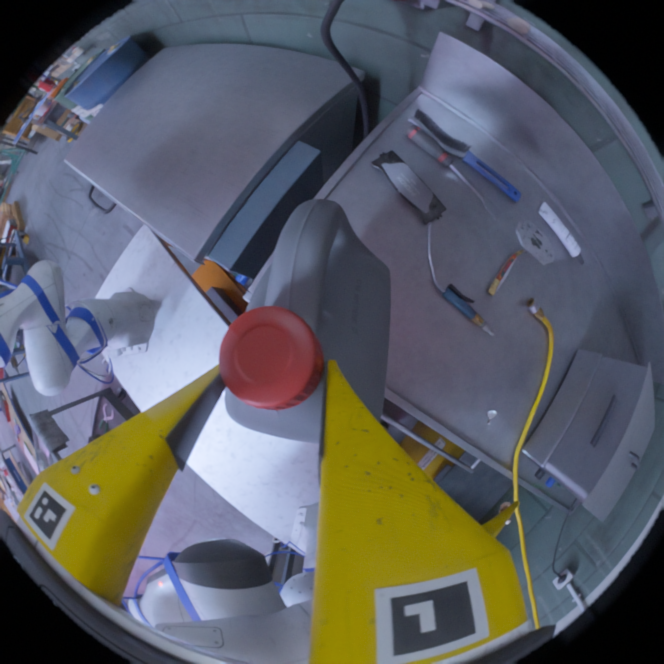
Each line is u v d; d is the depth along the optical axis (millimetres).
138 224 1307
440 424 443
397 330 444
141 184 413
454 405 450
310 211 149
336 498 50
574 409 351
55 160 1270
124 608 1801
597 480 197
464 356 443
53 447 554
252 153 403
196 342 630
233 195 411
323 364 119
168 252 623
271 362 103
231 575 155
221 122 397
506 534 708
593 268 409
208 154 404
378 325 179
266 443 645
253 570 171
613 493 194
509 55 150
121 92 384
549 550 433
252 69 380
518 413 447
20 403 1533
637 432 182
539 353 435
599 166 197
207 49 369
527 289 427
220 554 172
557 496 463
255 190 440
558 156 285
